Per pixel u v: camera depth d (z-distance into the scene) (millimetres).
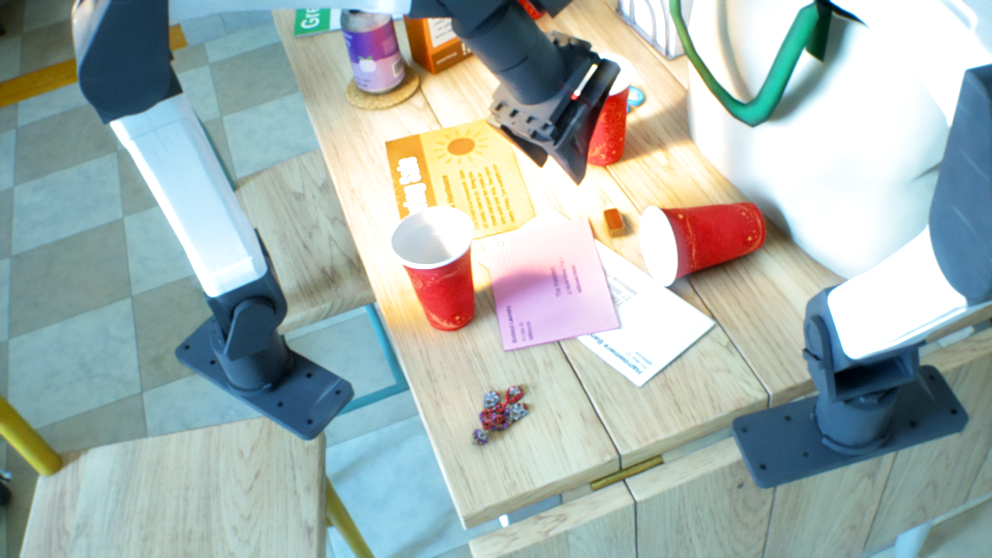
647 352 904
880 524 1085
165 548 1166
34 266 2266
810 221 939
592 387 887
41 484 1255
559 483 829
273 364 903
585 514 832
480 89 1234
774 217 991
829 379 742
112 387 1966
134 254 2249
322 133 1210
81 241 2308
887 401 755
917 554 1470
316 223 1552
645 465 854
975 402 958
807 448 801
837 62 799
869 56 771
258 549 1151
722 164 1058
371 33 1167
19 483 1820
